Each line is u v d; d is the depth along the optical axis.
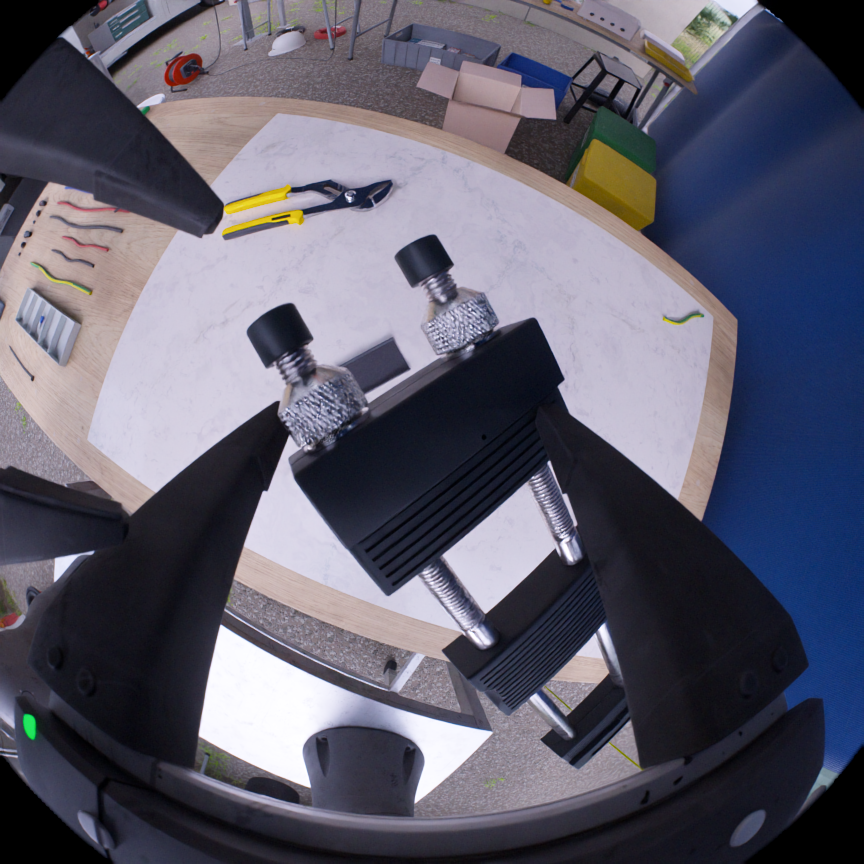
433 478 0.083
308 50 1.233
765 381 0.519
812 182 0.261
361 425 0.080
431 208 0.440
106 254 0.373
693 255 0.850
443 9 1.391
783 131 0.297
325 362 0.416
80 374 0.365
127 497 0.374
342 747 0.419
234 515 0.061
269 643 0.489
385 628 0.413
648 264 0.484
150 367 0.385
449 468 0.085
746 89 0.391
